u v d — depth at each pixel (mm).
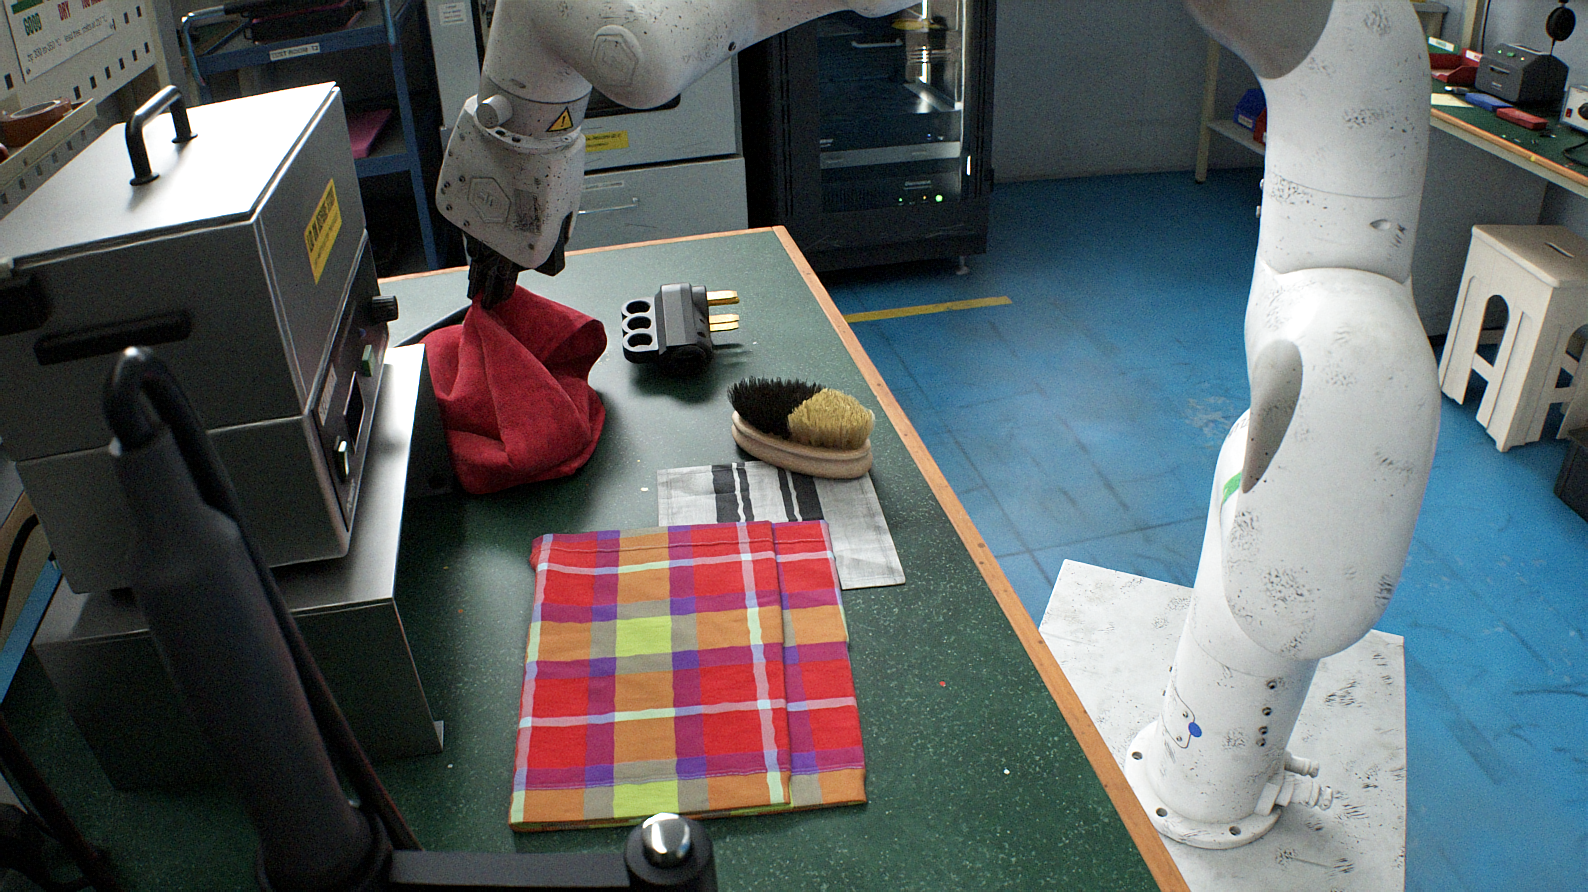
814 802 551
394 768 584
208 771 570
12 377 449
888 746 586
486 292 818
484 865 304
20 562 712
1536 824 1313
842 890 507
